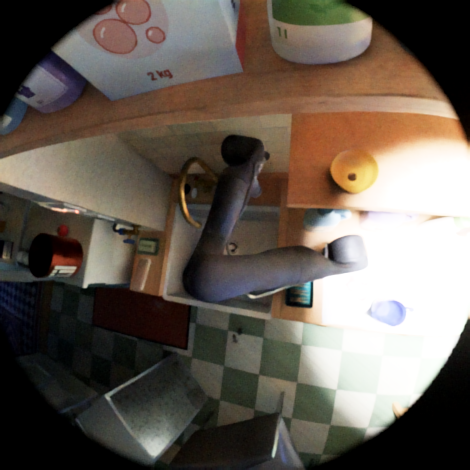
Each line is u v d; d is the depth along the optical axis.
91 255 0.956
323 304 0.857
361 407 1.426
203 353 1.856
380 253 0.827
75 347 2.285
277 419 1.257
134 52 0.208
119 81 0.249
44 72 0.249
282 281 0.461
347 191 0.441
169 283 1.143
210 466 1.002
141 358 2.020
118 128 0.294
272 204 1.003
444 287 0.727
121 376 2.050
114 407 1.108
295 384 1.601
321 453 1.422
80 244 0.959
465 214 0.388
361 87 0.188
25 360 2.090
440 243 0.762
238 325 1.814
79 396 1.929
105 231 1.027
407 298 0.768
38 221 1.102
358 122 0.484
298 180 0.503
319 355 1.593
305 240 0.922
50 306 2.510
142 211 0.966
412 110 0.190
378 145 0.462
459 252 0.730
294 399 1.581
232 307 1.003
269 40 0.228
